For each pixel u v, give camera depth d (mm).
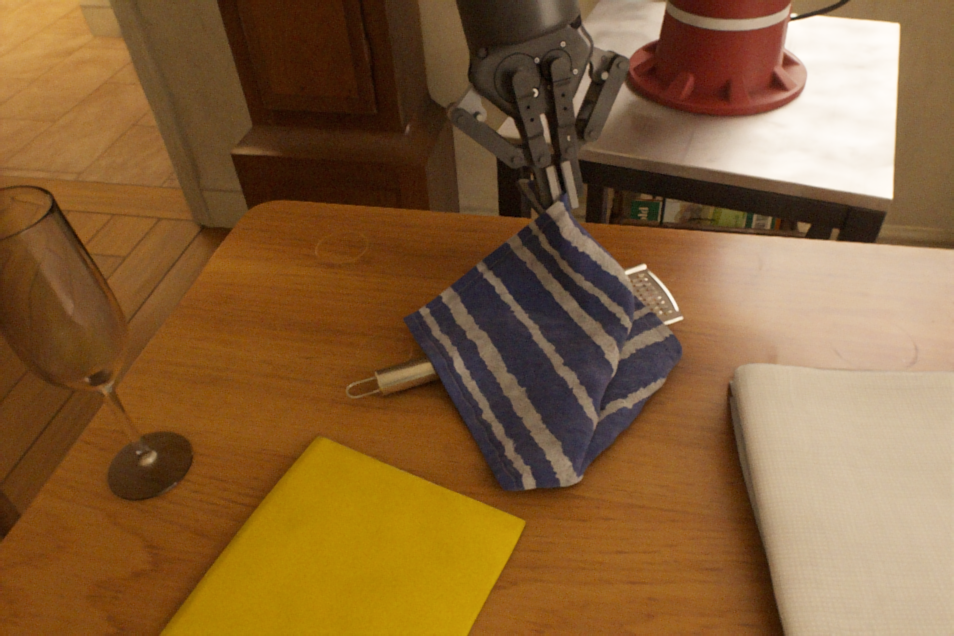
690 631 415
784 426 484
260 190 1616
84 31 3170
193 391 570
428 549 456
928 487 458
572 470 479
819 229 1178
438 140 1567
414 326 587
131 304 1822
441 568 447
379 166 1509
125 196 2186
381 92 1432
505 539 459
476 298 586
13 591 455
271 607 434
